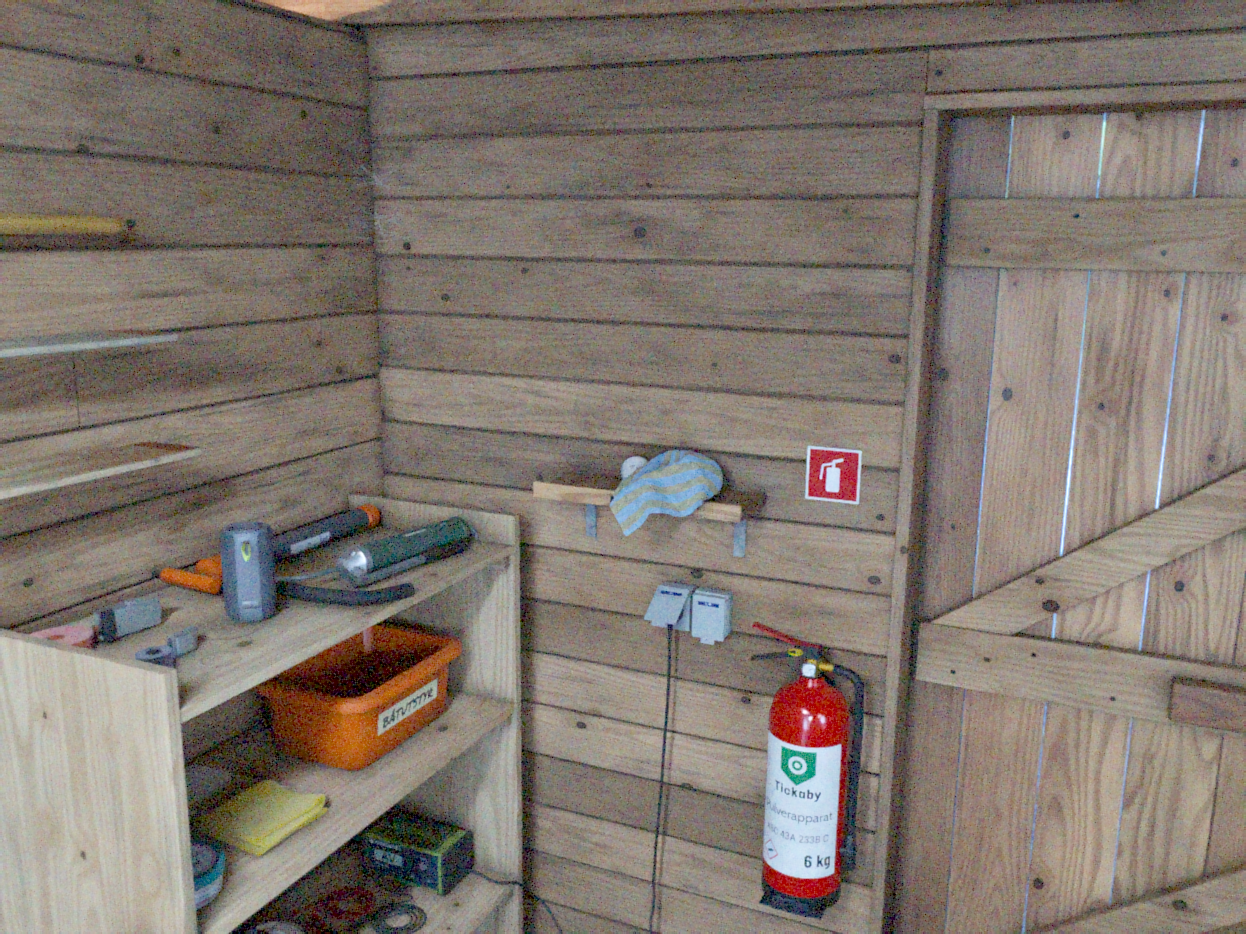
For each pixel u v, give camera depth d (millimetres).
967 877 2184
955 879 2196
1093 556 1946
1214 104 1692
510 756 2260
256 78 1961
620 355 2129
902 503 1946
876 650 2025
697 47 1952
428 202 2245
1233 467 1850
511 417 2259
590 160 2078
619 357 2131
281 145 2034
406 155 2246
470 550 2118
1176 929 2008
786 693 1985
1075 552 1958
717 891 2266
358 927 2140
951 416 2029
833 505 2007
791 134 1912
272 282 2047
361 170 2253
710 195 1997
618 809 2332
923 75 1805
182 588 1873
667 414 2111
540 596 2313
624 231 2077
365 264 2294
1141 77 1676
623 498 1969
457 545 2085
